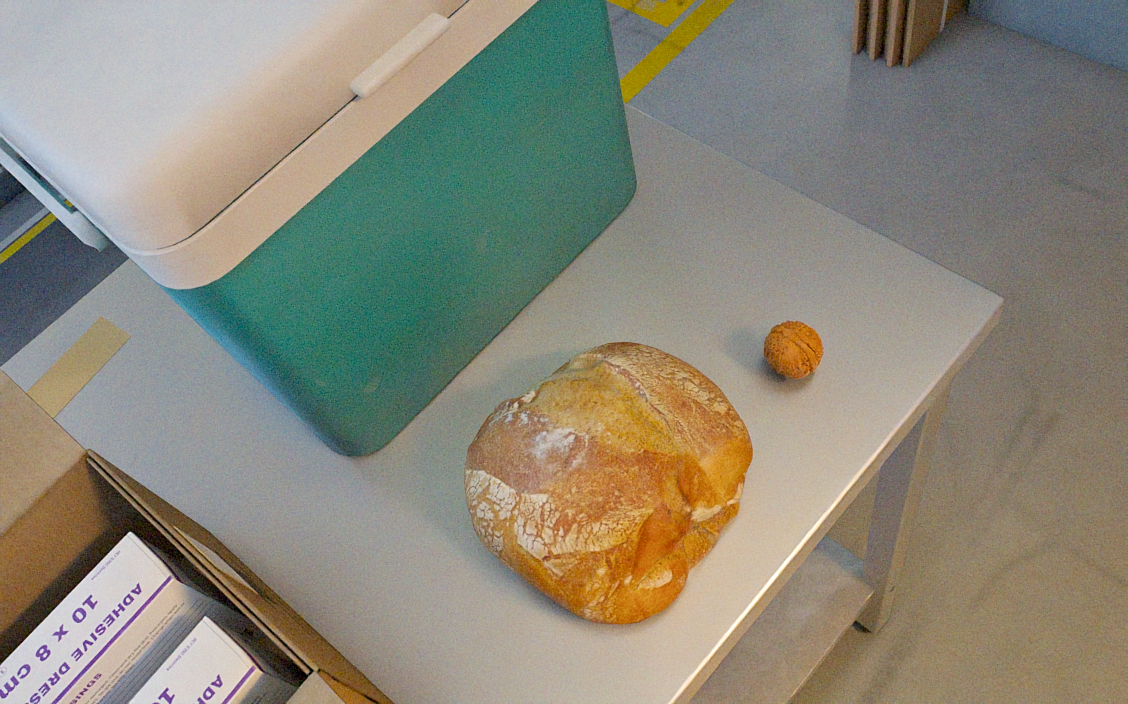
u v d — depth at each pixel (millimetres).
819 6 2170
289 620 621
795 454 696
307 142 549
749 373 737
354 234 616
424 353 741
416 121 603
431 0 561
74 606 607
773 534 669
